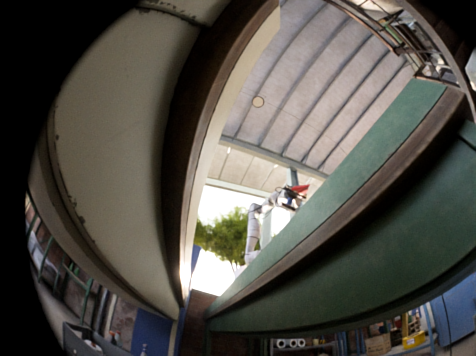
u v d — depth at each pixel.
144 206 0.147
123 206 0.100
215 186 7.463
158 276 0.277
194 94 0.107
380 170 0.205
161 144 0.133
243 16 0.054
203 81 0.099
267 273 0.435
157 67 0.054
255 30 0.082
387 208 0.213
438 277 0.116
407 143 0.164
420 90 0.136
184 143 0.143
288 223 0.432
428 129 0.130
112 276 0.113
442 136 0.116
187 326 1.479
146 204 0.151
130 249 0.131
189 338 1.384
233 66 0.116
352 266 0.238
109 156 0.060
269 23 0.087
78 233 0.051
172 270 0.396
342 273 0.251
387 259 0.185
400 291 0.147
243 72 0.156
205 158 0.236
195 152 0.170
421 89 0.133
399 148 0.178
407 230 0.170
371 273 0.200
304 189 0.704
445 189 0.127
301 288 0.333
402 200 0.191
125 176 0.090
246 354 1.598
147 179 0.134
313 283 0.306
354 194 0.246
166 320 0.894
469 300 0.576
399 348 1.224
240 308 0.639
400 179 0.174
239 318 0.604
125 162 0.083
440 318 0.812
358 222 0.236
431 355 0.669
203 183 0.319
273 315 0.385
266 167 8.153
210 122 0.164
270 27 0.099
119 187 0.086
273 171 8.458
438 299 0.950
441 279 0.115
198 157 0.194
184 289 0.657
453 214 0.111
